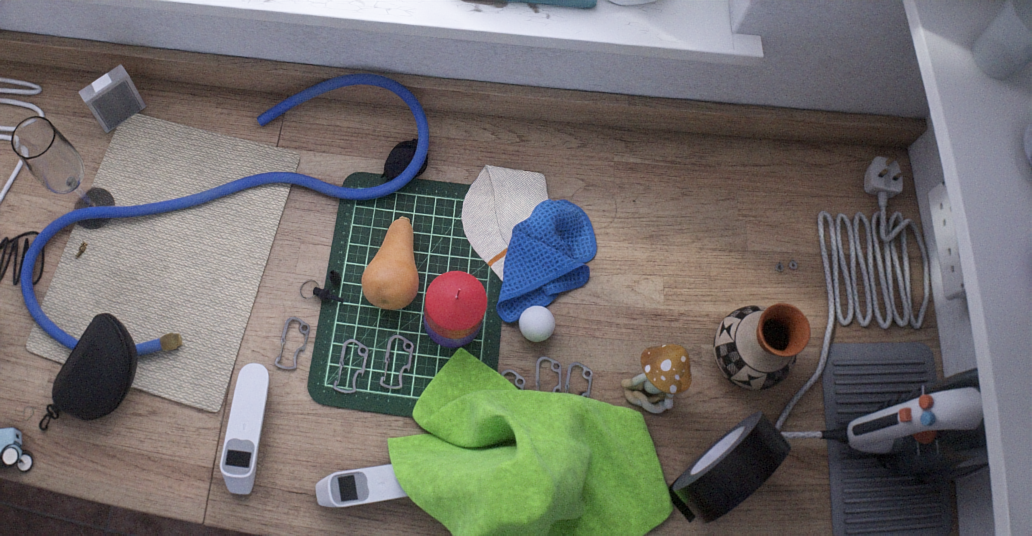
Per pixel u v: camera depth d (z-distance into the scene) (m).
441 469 0.796
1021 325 0.584
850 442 0.816
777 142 1.093
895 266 0.979
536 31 0.936
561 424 0.838
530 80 1.073
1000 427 0.537
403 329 0.952
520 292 0.963
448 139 1.101
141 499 0.832
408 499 0.840
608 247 1.012
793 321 0.832
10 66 1.162
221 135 1.099
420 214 1.037
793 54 0.957
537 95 1.072
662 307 0.965
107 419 0.883
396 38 1.026
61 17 1.082
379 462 0.864
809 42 0.933
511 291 0.962
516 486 0.729
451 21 0.944
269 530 0.818
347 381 0.915
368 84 1.072
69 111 1.120
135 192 1.049
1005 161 0.673
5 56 1.157
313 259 1.004
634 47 0.929
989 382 0.563
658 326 0.952
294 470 0.857
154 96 1.136
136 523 1.544
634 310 0.964
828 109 1.055
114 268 0.988
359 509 0.833
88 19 1.077
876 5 0.860
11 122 1.108
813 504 0.818
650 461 0.849
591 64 1.025
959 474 0.759
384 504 0.837
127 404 0.894
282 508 0.832
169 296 0.970
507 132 1.107
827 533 0.798
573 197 1.052
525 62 1.038
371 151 1.091
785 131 1.075
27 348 0.924
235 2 0.959
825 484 0.831
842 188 1.050
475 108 1.110
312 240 1.019
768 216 1.031
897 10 0.863
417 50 1.043
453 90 1.077
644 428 0.869
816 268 0.987
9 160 1.074
